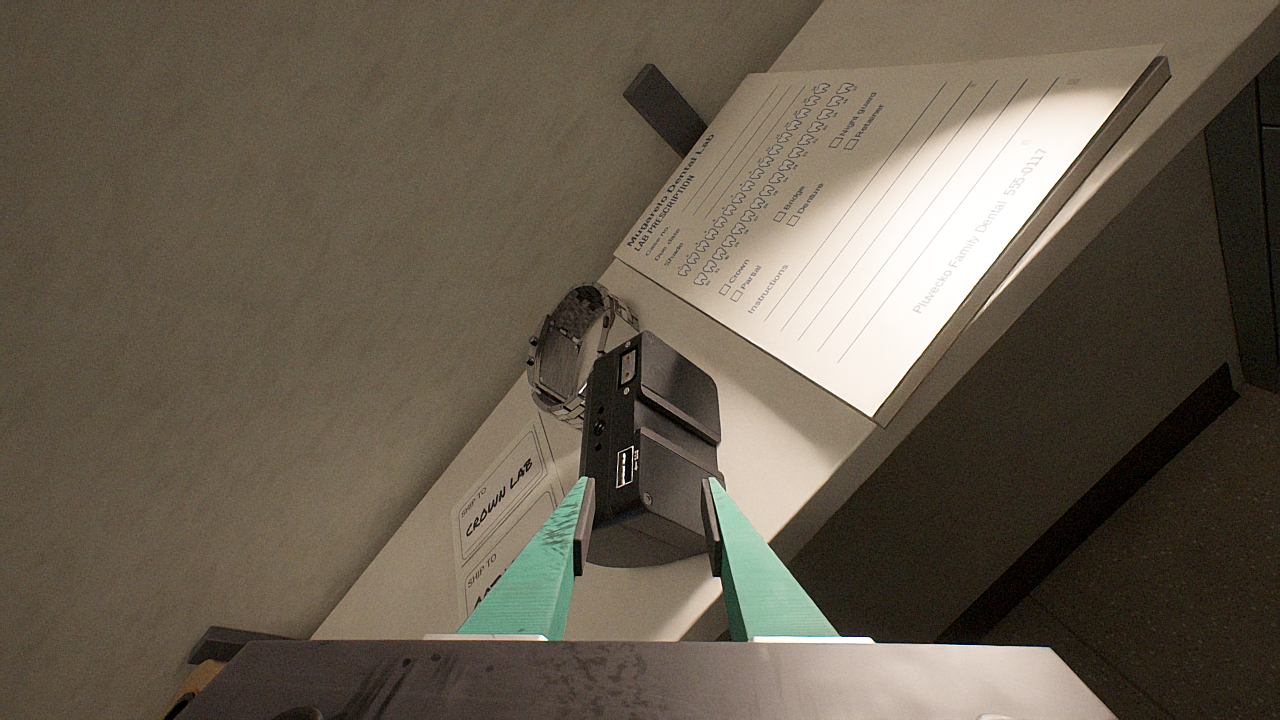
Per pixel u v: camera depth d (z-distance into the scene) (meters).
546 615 0.101
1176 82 0.176
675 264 0.301
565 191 0.356
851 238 0.223
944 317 0.179
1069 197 0.180
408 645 0.073
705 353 0.267
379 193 0.317
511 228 0.354
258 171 0.291
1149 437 0.852
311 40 0.275
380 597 0.376
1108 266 0.617
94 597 0.361
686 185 0.334
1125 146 0.177
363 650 0.072
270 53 0.272
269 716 0.063
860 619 0.779
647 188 0.375
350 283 0.332
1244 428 0.863
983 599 0.900
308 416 0.359
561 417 0.287
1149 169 0.182
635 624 0.219
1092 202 0.179
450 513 0.365
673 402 0.217
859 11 0.316
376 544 0.423
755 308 0.242
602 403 0.217
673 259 0.305
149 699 0.410
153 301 0.300
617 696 0.065
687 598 0.208
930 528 0.736
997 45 0.233
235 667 0.070
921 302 0.187
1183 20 0.185
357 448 0.382
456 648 0.072
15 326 0.285
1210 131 0.562
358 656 0.071
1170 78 0.178
